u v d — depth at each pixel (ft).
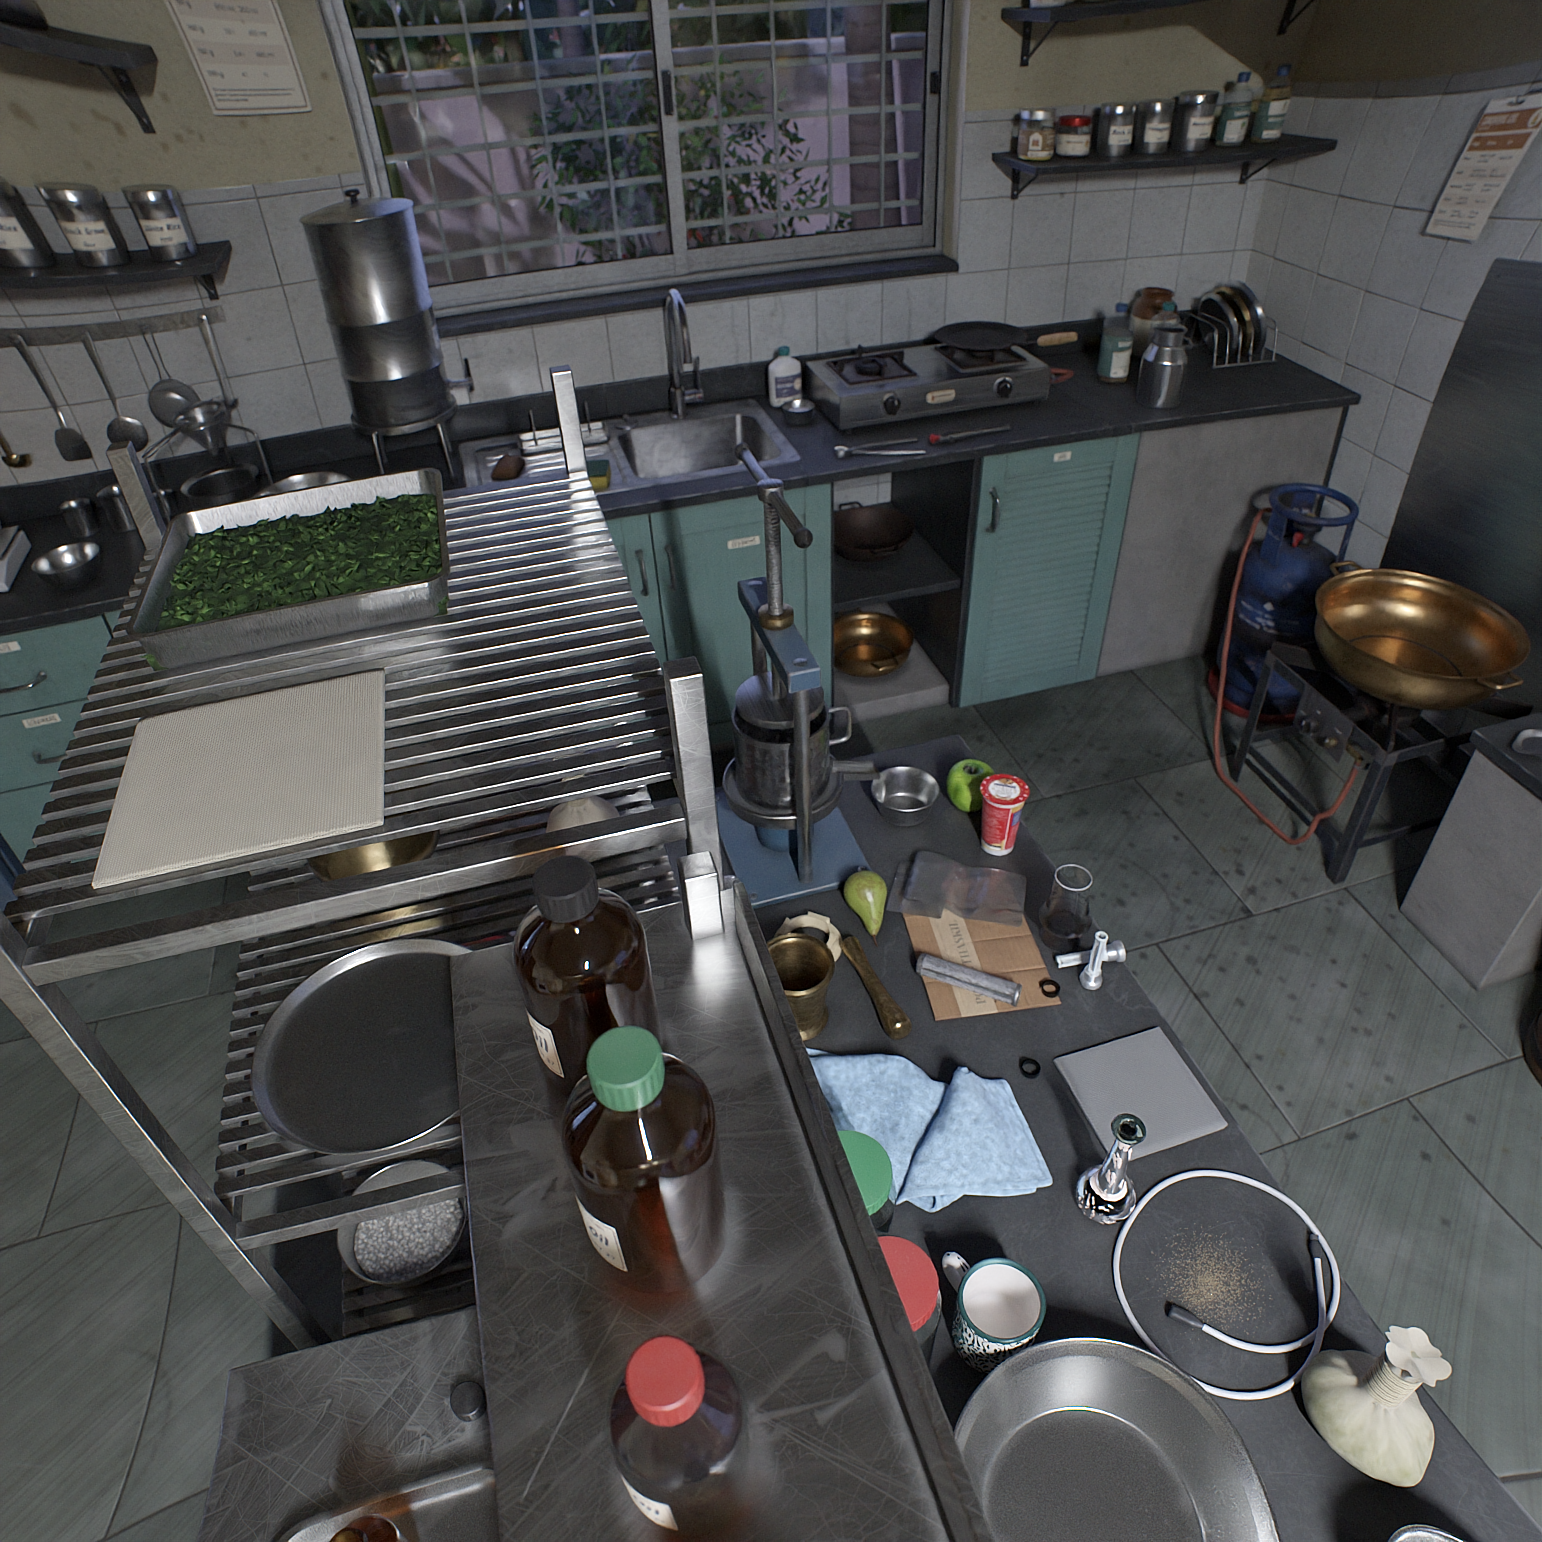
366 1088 3.528
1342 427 9.792
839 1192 1.802
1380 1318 5.815
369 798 2.628
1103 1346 3.095
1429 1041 7.247
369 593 3.198
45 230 7.610
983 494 9.077
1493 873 7.195
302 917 2.440
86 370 8.180
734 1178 1.954
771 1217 1.891
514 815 4.612
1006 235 9.674
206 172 7.628
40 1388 5.914
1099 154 9.000
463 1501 2.959
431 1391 3.211
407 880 2.465
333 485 3.863
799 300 9.537
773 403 9.612
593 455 8.994
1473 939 7.489
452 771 2.736
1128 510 9.700
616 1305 1.779
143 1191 6.801
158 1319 6.134
